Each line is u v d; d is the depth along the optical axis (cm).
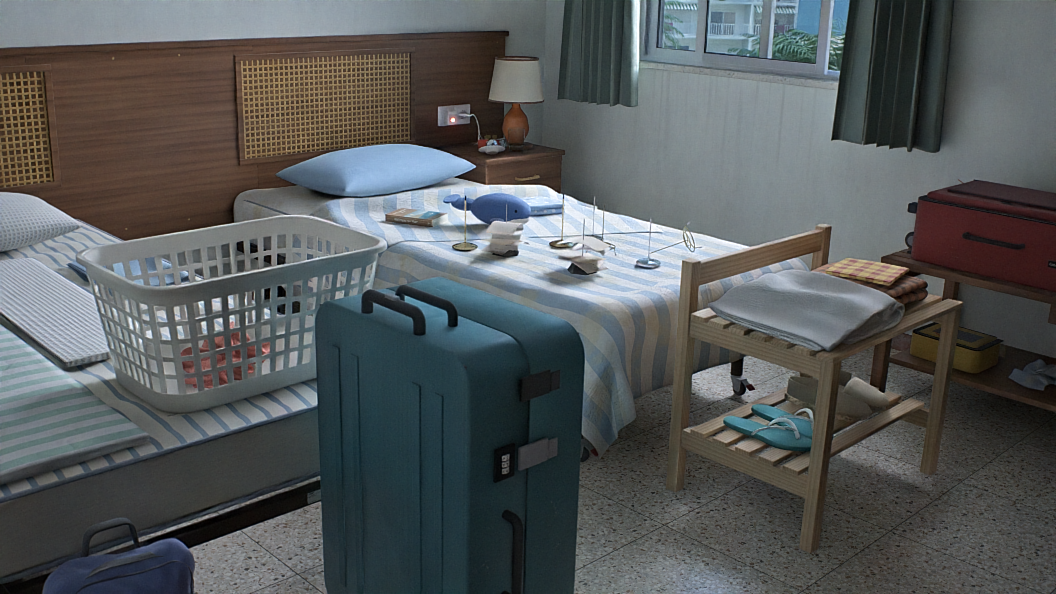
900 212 383.0
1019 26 340.2
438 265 314.2
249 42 388.6
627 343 271.9
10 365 220.6
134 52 360.9
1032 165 345.5
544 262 314.6
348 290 219.6
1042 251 300.2
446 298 198.5
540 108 504.4
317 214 361.7
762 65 421.5
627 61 448.4
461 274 306.7
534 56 494.1
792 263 323.8
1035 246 301.4
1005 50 344.9
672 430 277.2
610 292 287.0
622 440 311.2
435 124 459.9
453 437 174.1
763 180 423.4
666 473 291.3
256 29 393.3
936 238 323.0
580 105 487.8
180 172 383.0
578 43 459.8
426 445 180.1
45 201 351.3
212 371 202.4
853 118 373.6
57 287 274.2
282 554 245.4
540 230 352.2
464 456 172.9
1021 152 347.4
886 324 257.8
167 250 225.9
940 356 284.8
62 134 350.2
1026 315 356.1
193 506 197.5
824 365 239.9
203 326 252.9
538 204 374.1
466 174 444.6
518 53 486.8
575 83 466.6
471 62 465.9
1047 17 333.2
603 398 270.4
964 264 318.0
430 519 183.3
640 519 266.4
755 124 421.2
